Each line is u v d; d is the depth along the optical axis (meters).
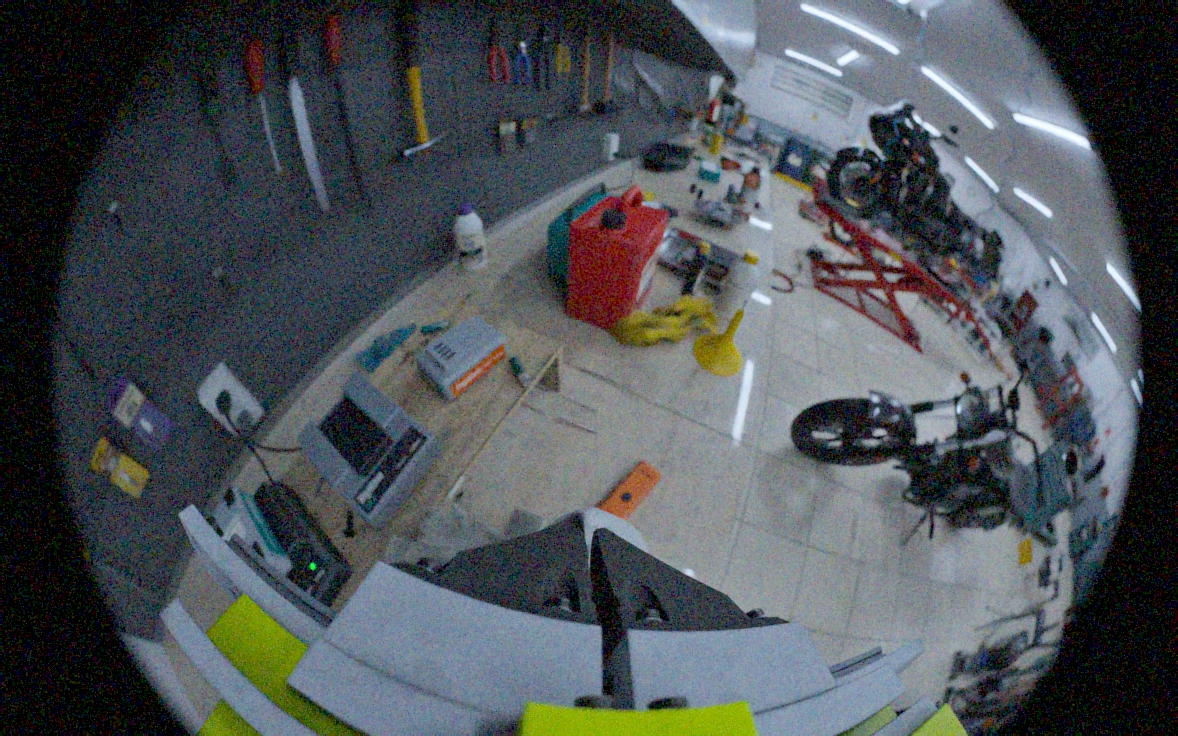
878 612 0.844
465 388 0.400
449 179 0.638
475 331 0.408
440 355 0.377
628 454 0.494
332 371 0.531
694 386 0.592
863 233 1.955
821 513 1.246
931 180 1.210
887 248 1.888
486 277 0.754
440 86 0.456
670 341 0.652
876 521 1.187
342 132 0.339
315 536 0.221
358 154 0.395
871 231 1.903
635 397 0.565
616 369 0.602
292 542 0.184
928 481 0.920
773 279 2.563
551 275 0.749
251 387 0.355
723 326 0.712
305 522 0.227
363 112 0.350
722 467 0.488
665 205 1.058
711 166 1.514
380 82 0.337
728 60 1.153
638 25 0.808
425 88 0.429
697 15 0.538
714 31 0.733
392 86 0.365
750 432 0.534
